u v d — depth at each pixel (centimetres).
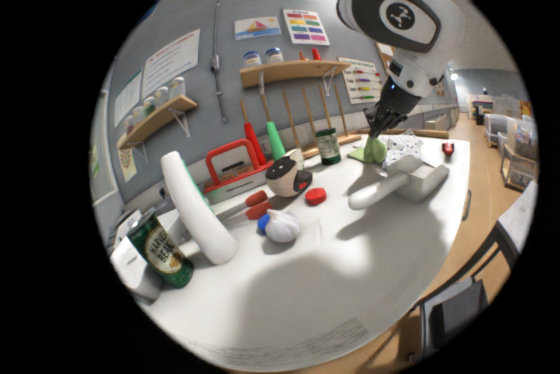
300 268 11.5
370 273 8.9
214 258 11.5
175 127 42.9
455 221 8.6
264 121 66.6
